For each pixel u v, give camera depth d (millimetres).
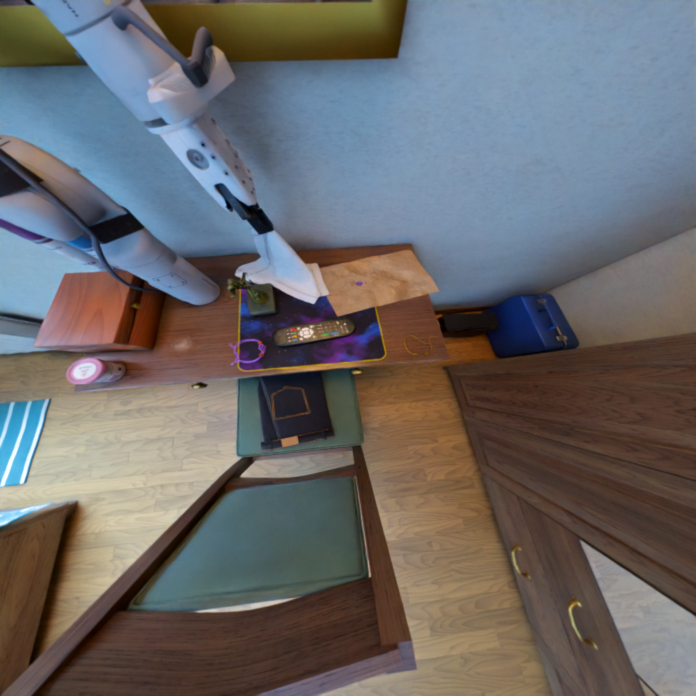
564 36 239
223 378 444
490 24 226
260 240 401
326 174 373
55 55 207
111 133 289
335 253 563
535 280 940
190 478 999
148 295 463
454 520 956
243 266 517
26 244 469
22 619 752
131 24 151
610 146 369
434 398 1143
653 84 289
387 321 495
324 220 479
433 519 956
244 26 201
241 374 447
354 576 279
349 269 537
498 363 752
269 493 469
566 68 265
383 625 215
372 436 1073
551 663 707
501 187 434
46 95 248
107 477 995
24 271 561
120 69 164
